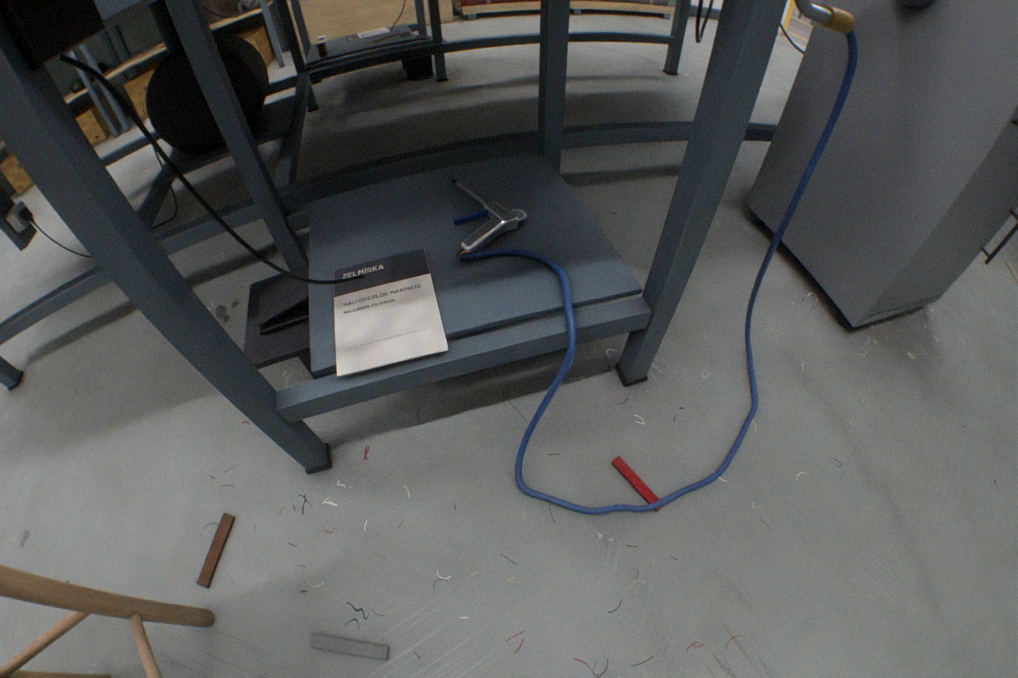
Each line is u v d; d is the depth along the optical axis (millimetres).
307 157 1243
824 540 600
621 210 1019
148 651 379
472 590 595
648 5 2327
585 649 548
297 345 661
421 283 600
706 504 646
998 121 306
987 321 858
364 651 543
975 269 987
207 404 763
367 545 629
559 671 534
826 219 753
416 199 716
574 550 620
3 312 1018
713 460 683
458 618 575
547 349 594
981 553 542
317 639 549
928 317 854
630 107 1376
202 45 407
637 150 1190
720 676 513
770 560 593
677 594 579
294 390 535
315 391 533
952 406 715
